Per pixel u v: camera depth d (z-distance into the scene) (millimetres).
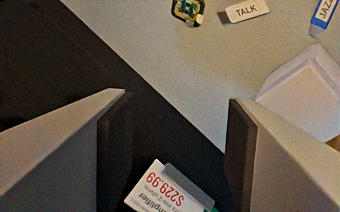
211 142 462
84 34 377
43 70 326
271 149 59
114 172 67
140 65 407
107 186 62
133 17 371
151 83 421
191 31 370
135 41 389
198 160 431
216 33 367
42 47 335
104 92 80
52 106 319
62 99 329
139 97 400
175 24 368
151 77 415
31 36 331
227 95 414
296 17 344
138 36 384
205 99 423
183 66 399
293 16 343
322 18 332
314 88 324
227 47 375
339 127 347
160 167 367
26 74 313
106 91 81
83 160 52
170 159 399
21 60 315
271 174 58
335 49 358
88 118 55
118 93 81
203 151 444
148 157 377
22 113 297
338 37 349
